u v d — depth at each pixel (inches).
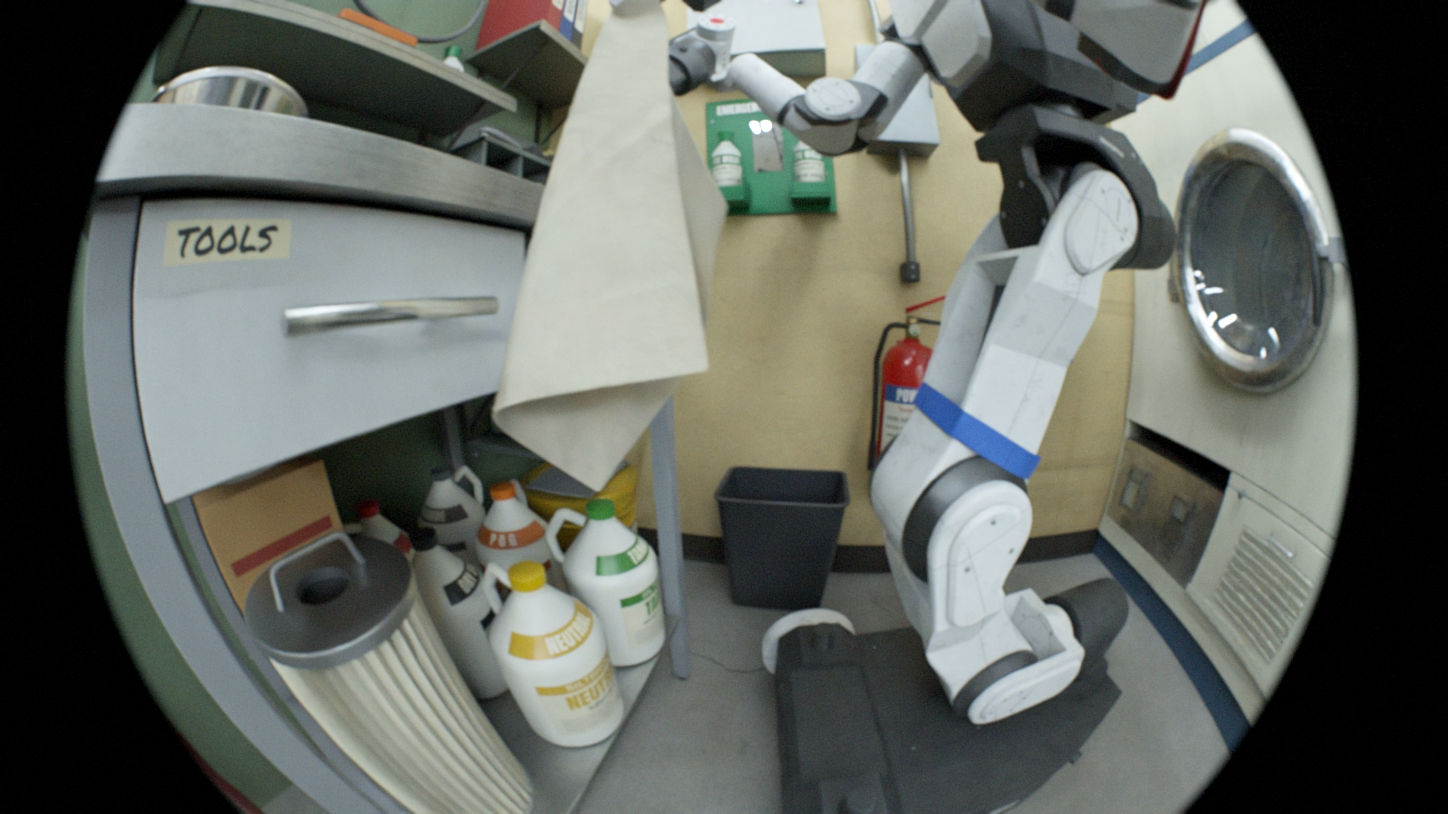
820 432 42.90
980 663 14.31
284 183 3.68
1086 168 9.75
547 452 11.64
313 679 4.91
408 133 24.36
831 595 40.48
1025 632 17.39
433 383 8.62
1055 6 4.36
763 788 17.74
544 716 14.31
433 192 7.26
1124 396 32.14
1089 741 11.46
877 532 43.03
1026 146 11.15
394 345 7.39
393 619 7.61
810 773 14.13
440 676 9.16
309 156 3.95
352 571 8.85
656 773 19.23
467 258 9.50
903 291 38.34
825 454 43.14
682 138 7.77
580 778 12.95
